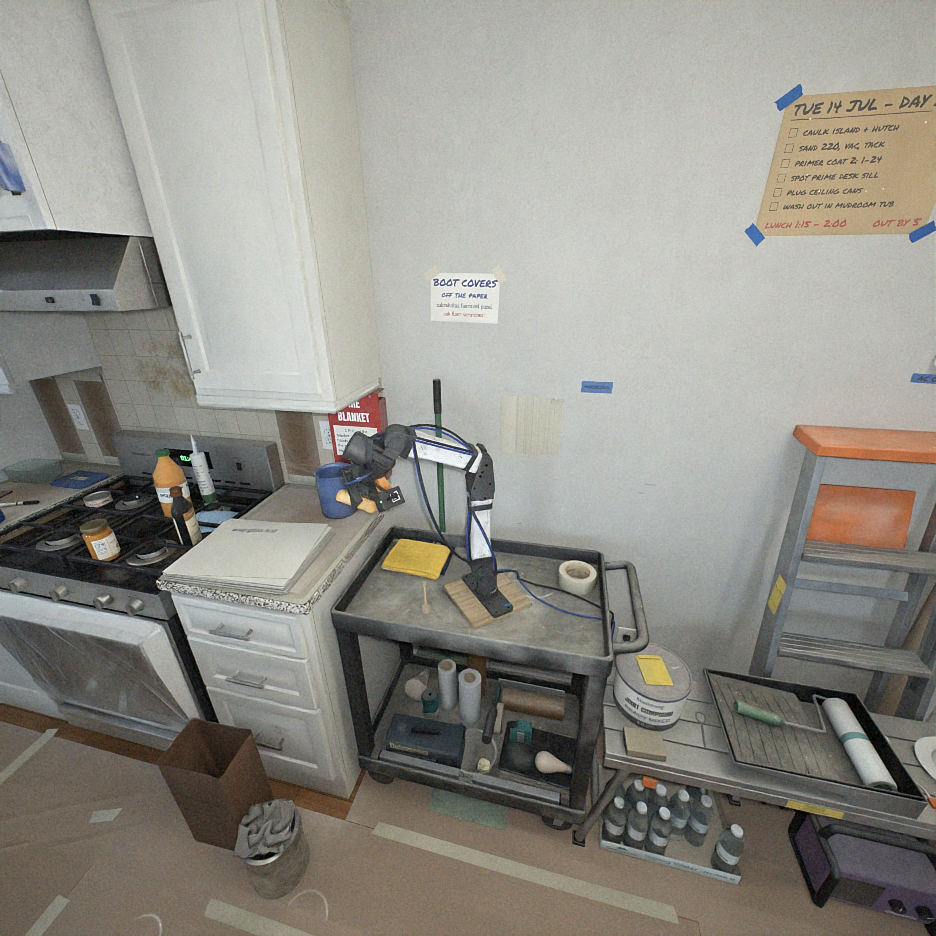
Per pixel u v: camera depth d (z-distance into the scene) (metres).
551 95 1.075
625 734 1.185
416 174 1.217
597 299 1.238
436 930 1.215
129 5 0.904
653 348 1.255
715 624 1.583
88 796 1.545
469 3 1.041
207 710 1.481
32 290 1.106
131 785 1.576
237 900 1.281
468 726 1.607
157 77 0.949
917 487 1.240
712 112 1.018
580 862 1.349
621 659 1.275
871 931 1.199
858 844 1.240
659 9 0.969
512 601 1.270
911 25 0.892
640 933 1.203
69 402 1.886
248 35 0.875
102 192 1.005
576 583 1.297
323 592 1.194
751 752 1.110
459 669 1.812
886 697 1.421
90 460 2.005
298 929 1.222
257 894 1.292
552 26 1.023
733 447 1.315
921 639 1.310
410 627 1.142
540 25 1.027
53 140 0.904
